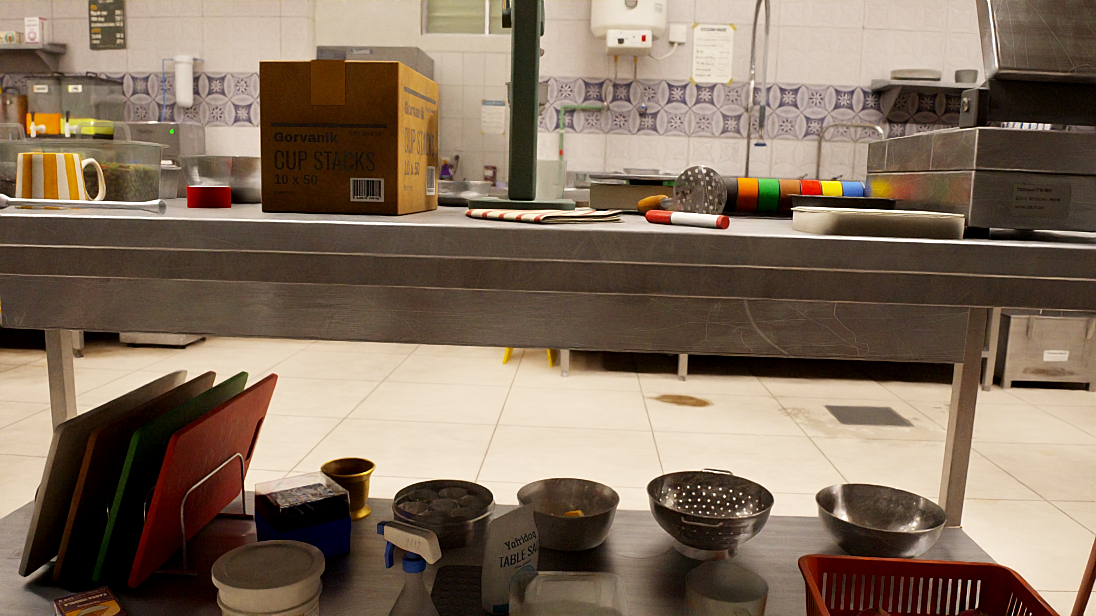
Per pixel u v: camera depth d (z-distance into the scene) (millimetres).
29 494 2289
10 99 4094
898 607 1382
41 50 4307
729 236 928
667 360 4372
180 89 4338
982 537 2190
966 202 995
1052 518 2324
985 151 973
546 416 3263
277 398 3404
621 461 2755
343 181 1118
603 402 3496
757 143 3961
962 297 956
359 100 1099
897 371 4247
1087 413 3489
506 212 1058
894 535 1465
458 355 4351
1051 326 3832
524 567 1331
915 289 957
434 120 1320
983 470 2734
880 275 957
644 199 1363
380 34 7401
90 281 1229
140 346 4332
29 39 4293
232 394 1688
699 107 4333
